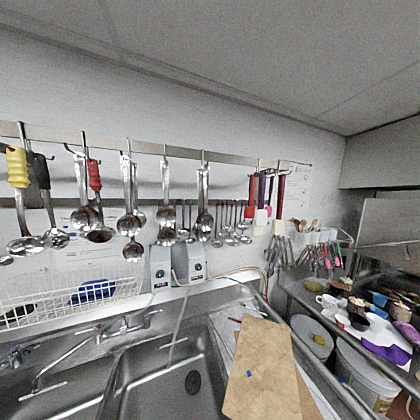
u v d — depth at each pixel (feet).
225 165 2.669
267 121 2.854
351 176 3.791
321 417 1.464
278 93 2.322
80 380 1.930
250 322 2.536
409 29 1.421
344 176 3.943
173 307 2.508
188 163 2.407
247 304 3.003
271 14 1.325
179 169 2.368
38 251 1.141
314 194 3.776
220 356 2.019
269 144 2.965
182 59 1.777
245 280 3.078
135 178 1.456
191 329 2.483
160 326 2.469
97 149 1.922
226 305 2.968
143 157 2.142
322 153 3.626
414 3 1.233
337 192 4.150
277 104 2.583
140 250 1.441
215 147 2.538
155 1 1.251
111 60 1.791
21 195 1.017
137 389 2.140
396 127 3.022
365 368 2.830
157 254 2.215
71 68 1.703
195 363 2.486
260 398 1.595
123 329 2.012
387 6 1.255
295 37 1.511
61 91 1.704
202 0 1.239
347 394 1.593
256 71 1.926
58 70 1.666
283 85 2.155
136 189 1.481
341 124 3.244
